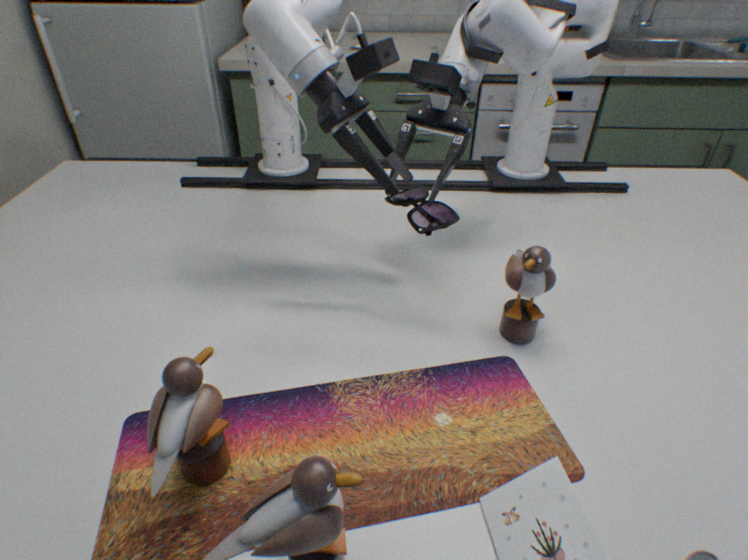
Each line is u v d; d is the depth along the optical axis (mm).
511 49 738
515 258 713
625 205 1131
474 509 532
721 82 1725
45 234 1001
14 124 1573
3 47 1522
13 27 1562
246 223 1046
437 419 627
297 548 387
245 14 663
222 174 1255
